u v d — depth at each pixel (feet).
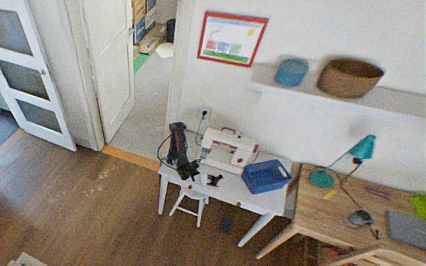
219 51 4.986
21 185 9.269
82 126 9.282
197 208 8.296
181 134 5.165
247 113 5.807
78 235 7.957
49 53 7.204
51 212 8.513
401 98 4.079
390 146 4.942
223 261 7.228
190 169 5.622
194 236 7.725
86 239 7.862
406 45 3.751
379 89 4.244
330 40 4.110
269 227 7.764
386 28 3.710
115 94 9.450
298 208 5.371
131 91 10.722
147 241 7.712
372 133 4.909
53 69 7.641
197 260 7.285
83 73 7.231
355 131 5.025
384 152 5.082
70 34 6.320
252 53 4.728
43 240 7.922
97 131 9.274
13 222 8.365
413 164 5.005
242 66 4.999
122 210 8.407
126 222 8.135
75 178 9.324
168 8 15.634
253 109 5.662
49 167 9.715
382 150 5.070
